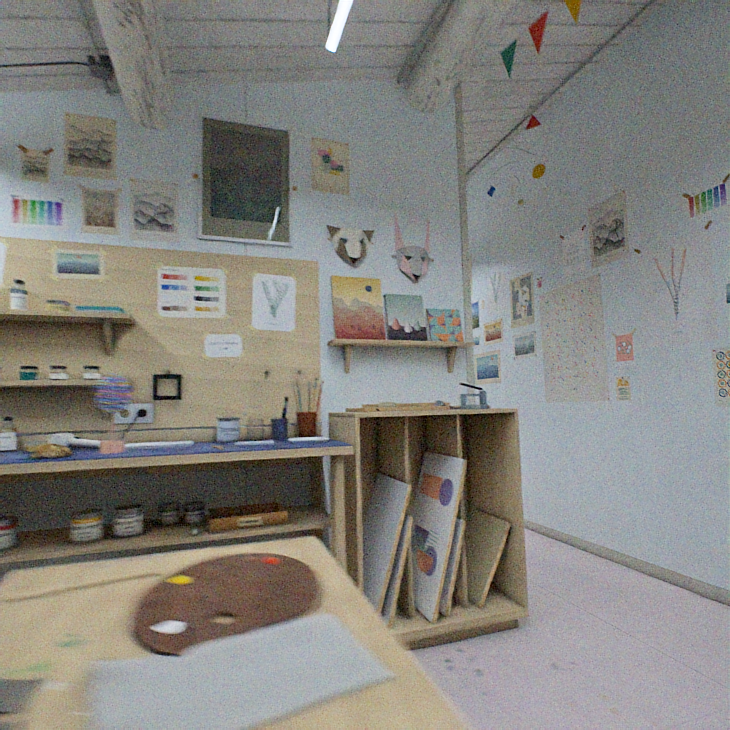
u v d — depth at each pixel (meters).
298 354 2.257
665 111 2.539
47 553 1.518
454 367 2.545
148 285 2.066
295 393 2.236
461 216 2.641
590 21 2.525
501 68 2.753
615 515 2.851
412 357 2.468
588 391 3.059
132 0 1.470
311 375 2.269
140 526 1.727
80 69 1.946
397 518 1.936
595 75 3.008
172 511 1.869
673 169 2.494
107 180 2.062
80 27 1.749
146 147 2.127
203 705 0.346
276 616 0.486
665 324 2.535
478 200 4.342
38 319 1.876
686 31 2.425
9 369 1.869
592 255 3.028
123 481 1.978
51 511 1.885
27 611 0.524
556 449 3.345
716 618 2.094
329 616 0.488
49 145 1.999
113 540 1.648
